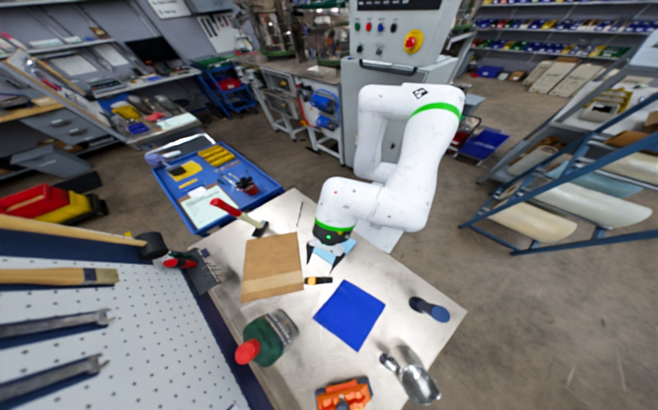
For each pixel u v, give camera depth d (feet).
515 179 4.952
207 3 7.616
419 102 1.489
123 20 7.124
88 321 0.842
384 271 2.000
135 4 7.044
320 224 1.261
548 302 3.892
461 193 5.985
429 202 1.104
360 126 1.972
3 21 5.784
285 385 1.468
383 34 2.206
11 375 0.602
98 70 7.579
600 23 8.515
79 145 8.260
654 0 7.360
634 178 2.441
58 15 6.263
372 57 2.507
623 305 3.777
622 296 3.879
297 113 5.935
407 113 1.592
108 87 6.927
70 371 0.680
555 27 9.692
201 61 8.455
